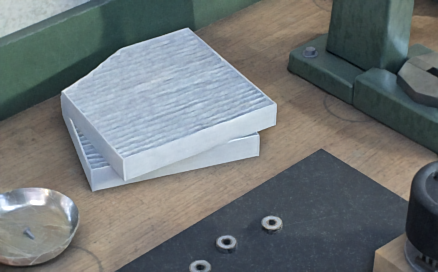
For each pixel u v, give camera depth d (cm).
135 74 124.2
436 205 93.4
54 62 127.4
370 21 124.5
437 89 120.5
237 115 117.6
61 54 127.6
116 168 112.9
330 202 113.2
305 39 140.9
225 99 120.6
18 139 122.9
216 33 142.1
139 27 134.7
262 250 107.1
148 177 116.8
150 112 117.8
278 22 144.5
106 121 116.2
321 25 143.8
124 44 134.2
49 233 107.8
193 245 107.7
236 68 135.1
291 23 144.2
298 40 140.6
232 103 119.0
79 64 130.4
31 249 105.9
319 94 130.3
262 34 141.9
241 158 119.8
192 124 115.9
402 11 123.7
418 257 98.9
